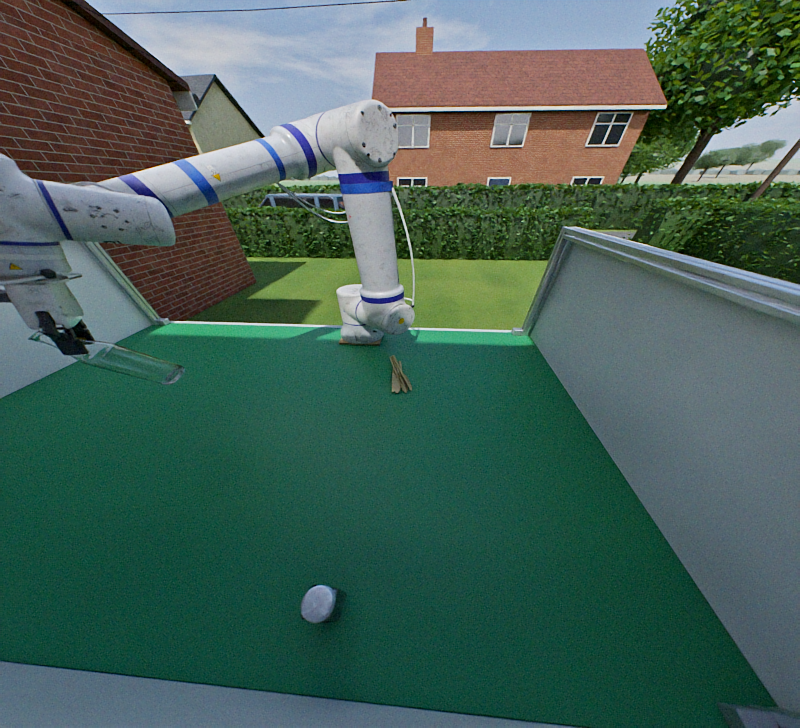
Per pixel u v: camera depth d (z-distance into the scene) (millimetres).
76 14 2161
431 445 745
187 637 427
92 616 448
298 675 393
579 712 364
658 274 600
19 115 1897
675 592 472
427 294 4100
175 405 887
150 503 610
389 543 539
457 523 571
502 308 3609
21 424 817
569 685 384
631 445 645
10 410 870
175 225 3115
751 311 425
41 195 385
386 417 837
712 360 478
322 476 666
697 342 506
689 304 526
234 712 302
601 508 597
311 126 646
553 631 431
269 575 495
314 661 405
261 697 356
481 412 854
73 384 985
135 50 2518
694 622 440
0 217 370
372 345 1224
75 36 2163
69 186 409
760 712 345
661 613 449
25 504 609
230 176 602
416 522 573
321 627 436
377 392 940
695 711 365
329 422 820
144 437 773
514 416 839
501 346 1212
